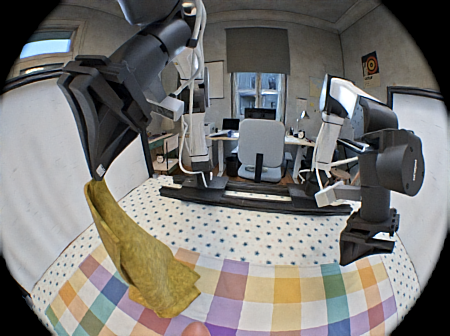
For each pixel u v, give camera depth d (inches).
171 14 2.60
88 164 4.09
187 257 13.20
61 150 10.40
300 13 43.20
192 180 25.16
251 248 14.25
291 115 89.21
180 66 9.04
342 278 8.04
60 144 10.10
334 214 16.91
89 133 3.21
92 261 9.90
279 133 38.68
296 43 62.68
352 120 6.25
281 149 40.94
